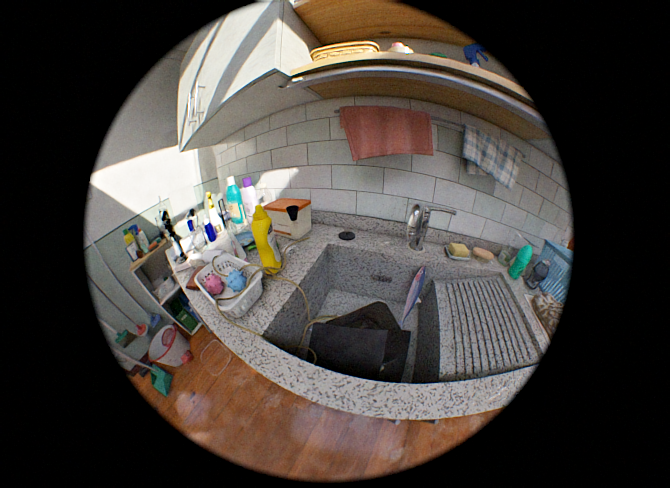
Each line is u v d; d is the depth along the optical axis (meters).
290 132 0.500
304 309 0.420
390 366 0.304
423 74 0.117
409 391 0.115
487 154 0.202
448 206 0.415
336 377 0.164
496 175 0.213
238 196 0.659
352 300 0.582
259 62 0.138
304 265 0.431
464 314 0.261
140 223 0.455
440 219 0.452
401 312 0.497
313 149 0.512
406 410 0.084
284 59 0.149
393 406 0.098
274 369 0.171
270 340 0.244
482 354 0.126
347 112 0.329
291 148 0.538
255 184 0.705
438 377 0.151
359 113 0.322
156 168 0.496
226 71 0.154
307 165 0.560
